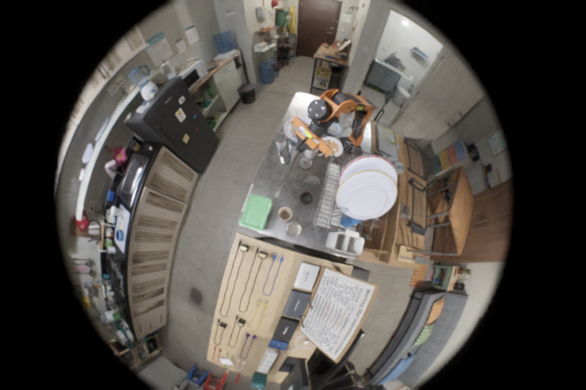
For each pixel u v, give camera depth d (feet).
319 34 5.643
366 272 3.128
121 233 2.053
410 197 2.743
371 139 3.124
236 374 3.048
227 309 2.086
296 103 3.228
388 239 1.995
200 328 3.874
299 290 2.192
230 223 5.098
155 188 3.168
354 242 1.858
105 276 1.497
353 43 3.524
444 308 2.127
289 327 1.911
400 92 5.850
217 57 4.047
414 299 3.676
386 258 1.750
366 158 1.321
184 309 4.086
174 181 3.977
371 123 3.279
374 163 1.293
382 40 3.416
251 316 2.064
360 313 1.296
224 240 4.943
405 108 4.357
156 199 3.206
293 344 1.879
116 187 2.433
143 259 2.828
